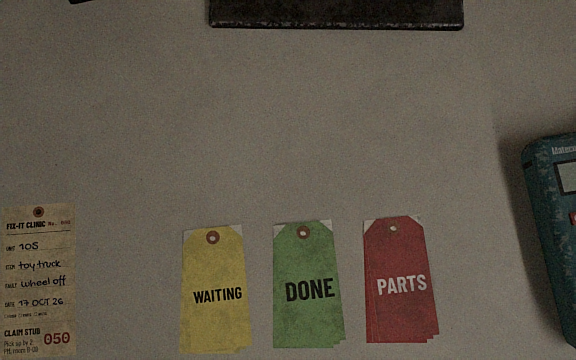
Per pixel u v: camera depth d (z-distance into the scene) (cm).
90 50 60.0
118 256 55.9
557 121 58.3
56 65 59.7
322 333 54.2
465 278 55.3
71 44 60.2
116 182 57.3
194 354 54.1
